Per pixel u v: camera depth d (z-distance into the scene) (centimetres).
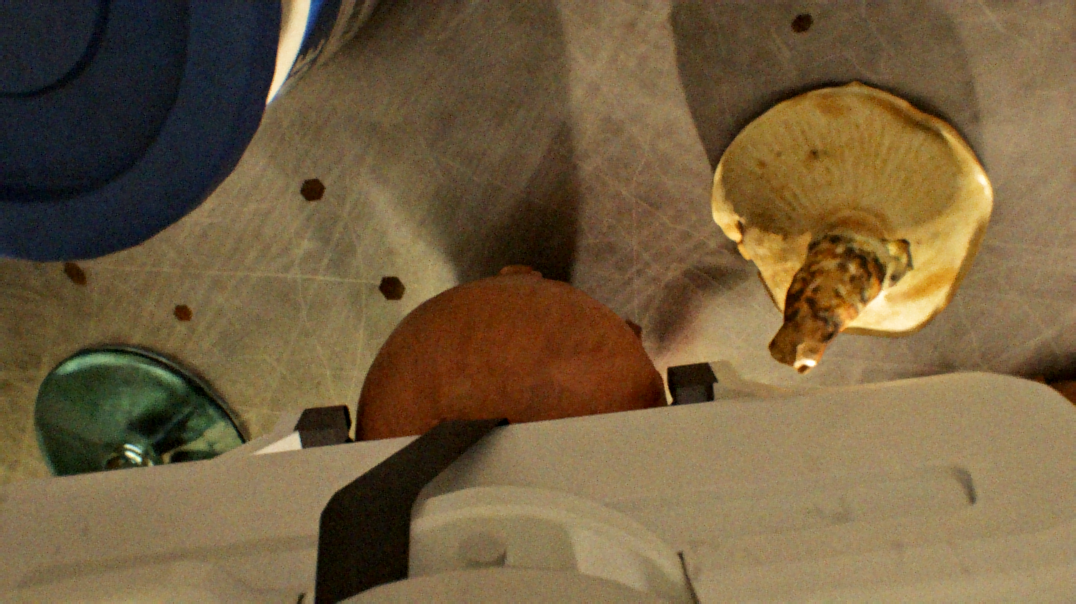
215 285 31.6
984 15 23.5
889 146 24.0
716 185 25.6
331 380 32.1
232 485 19.0
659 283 28.1
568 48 26.0
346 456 19.6
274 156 29.3
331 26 22.7
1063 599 13.6
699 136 26.2
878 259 22.2
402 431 23.6
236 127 17.9
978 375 20.0
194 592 13.6
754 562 14.5
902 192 23.6
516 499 14.2
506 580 11.1
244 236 30.6
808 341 21.9
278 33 17.8
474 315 24.1
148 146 18.5
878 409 19.0
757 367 28.5
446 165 28.1
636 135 26.5
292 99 28.4
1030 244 25.4
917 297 24.9
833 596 13.8
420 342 24.1
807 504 16.5
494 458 18.8
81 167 19.8
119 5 18.2
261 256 30.8
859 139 24.1
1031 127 24.2
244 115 17.9
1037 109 24.0
